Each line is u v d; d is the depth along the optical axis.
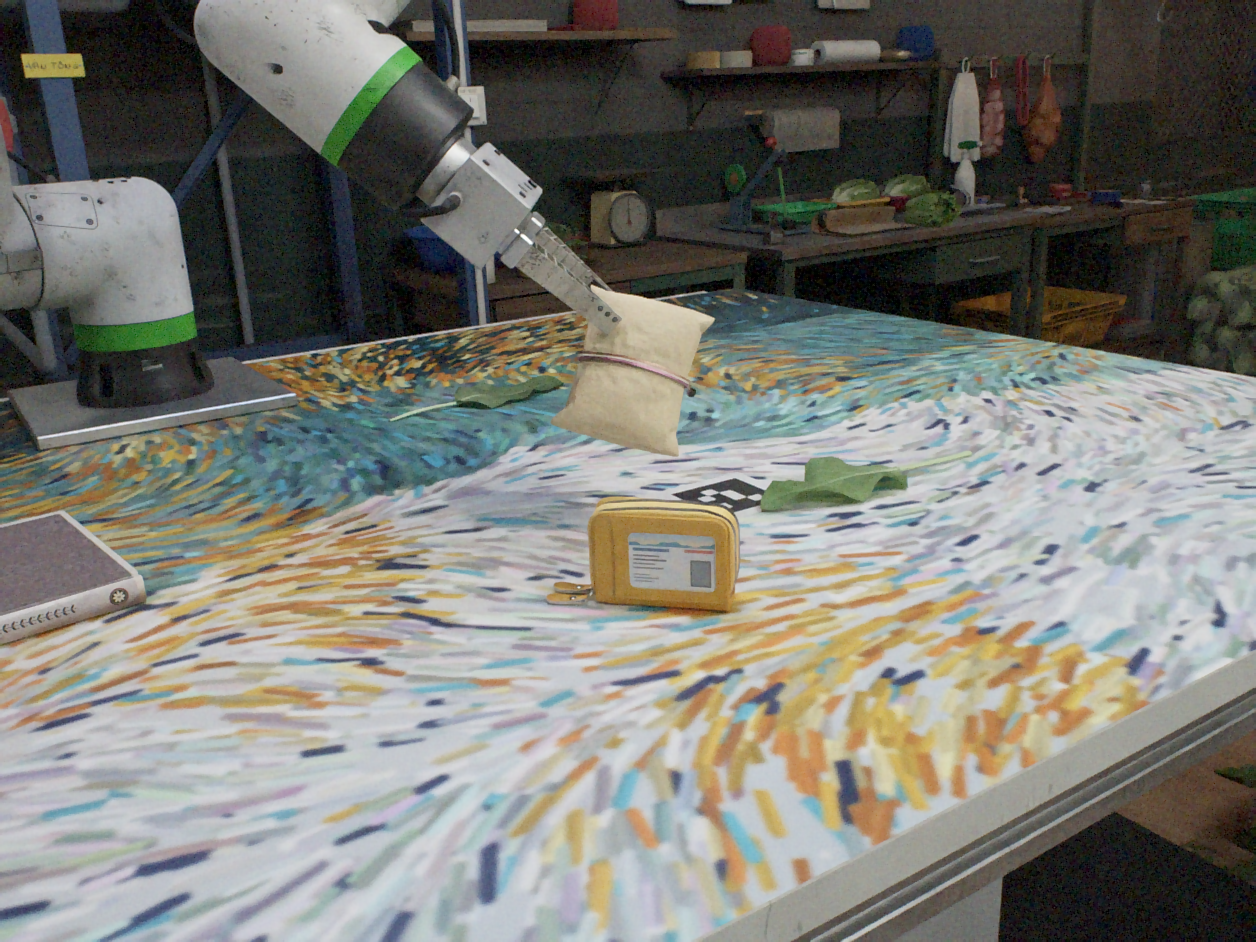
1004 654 0.692
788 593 0.789
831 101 3.977
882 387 1.323
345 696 0.676
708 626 0.745
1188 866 1.457
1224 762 2.080
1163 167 5.200
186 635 0.765
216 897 0.507
